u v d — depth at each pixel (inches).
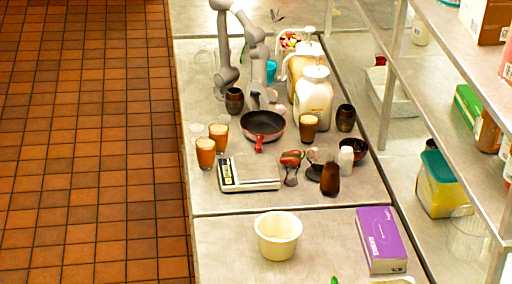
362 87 143.42
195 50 153.28
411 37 121.73
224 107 135.89
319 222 110.84
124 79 213.37
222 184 115.08
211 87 141.50
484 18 93.29
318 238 107.98
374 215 108.29
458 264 104.83
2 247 156.28
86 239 158.83
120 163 180.90
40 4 250.86
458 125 102.05
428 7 104.12
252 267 102.72
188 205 152.85
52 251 155.67
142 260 154.20
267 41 157.66
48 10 247.49
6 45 226.91
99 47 228.32
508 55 86.17
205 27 161.96
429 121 102.63
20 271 150.85
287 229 106.56
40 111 198.29
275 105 137.06
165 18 246.49
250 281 100.57
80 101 203.00
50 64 218.71
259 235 101.87
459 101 105.07
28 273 150.57
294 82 134.39
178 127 194.46
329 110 127.93
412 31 121.09
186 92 139.70
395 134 130.63
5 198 169.00
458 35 97.36
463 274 103.28
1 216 164.06
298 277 101.50
